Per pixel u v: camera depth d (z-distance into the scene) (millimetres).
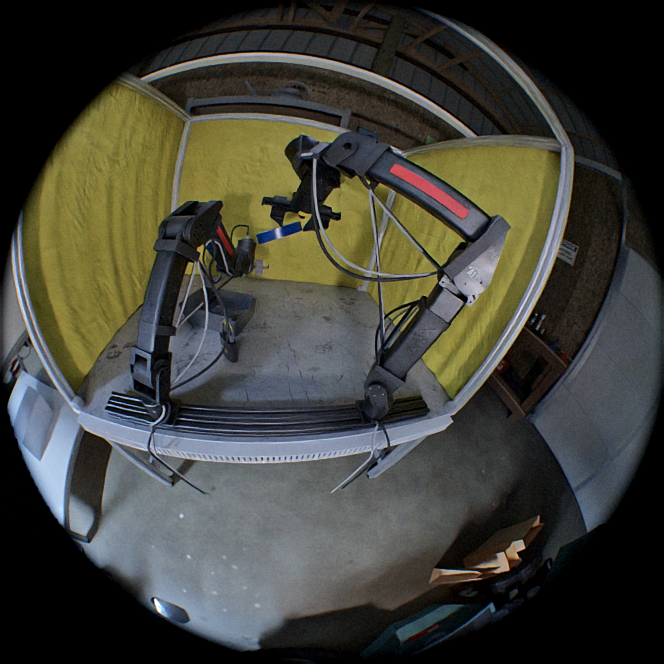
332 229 996
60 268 140
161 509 458
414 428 470
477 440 1239
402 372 345
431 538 613
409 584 373
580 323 1020
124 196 320
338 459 1014
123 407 261
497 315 446
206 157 601
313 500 782
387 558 530
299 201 315
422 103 300
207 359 500
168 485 575
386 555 546
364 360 665
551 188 208
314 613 225
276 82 623
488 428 1357
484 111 848
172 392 377
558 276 1267
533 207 282
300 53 462
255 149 653
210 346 544
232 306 735
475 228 202
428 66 541
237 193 768
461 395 516
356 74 232
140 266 551
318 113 678
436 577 369
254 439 359
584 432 717
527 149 217
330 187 266
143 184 395
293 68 549
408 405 494
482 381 466
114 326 427
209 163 626
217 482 719
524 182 282
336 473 938
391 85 254
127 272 470
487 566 282
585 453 597
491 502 759
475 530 604
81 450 363
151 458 525
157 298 246
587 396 808
